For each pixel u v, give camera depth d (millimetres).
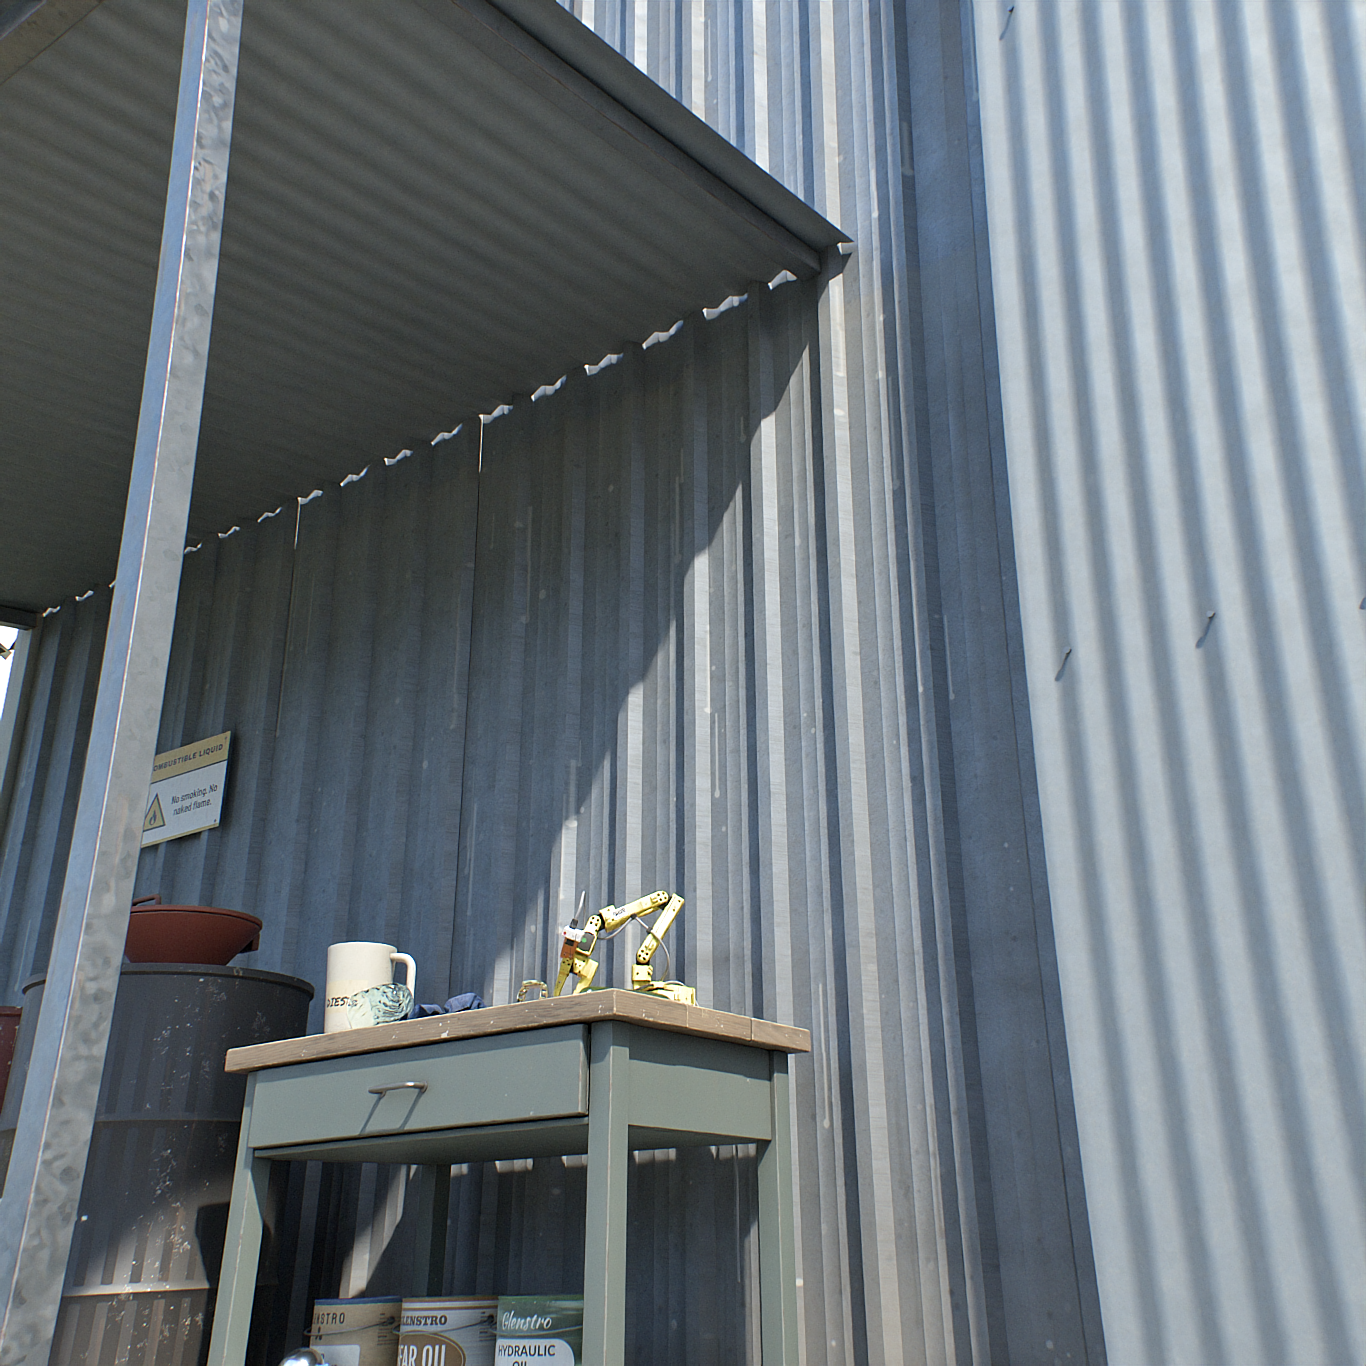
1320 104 2429
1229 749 2192
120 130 2736
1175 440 2406
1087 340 2554
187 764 4243
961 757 2702
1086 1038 2199
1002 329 2673
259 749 4052
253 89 2641
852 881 2735
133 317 3324
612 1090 2215
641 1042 2310
